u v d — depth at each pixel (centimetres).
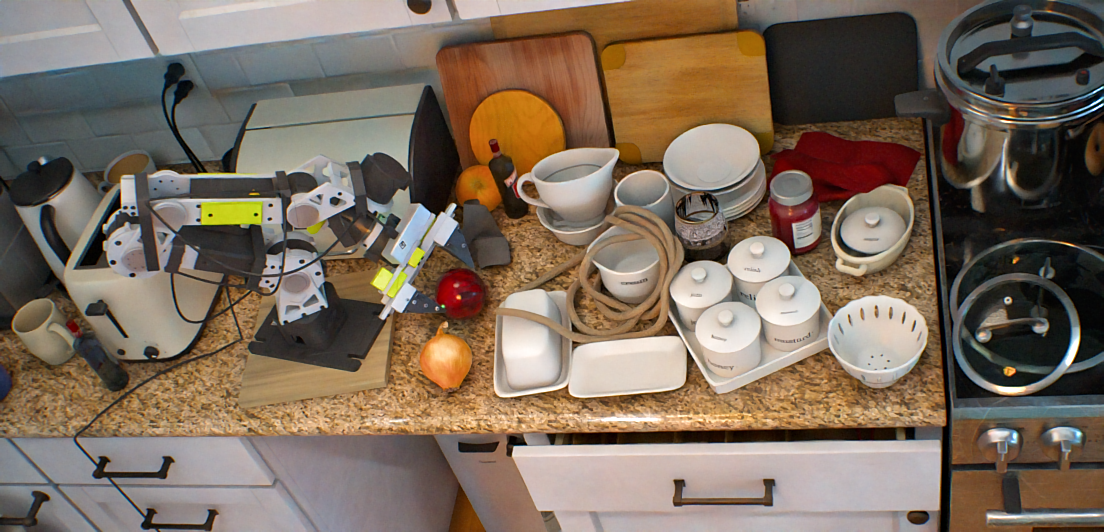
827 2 180.0
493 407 168.0
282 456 194.8
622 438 176.2
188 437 184.4
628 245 179.5
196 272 190.6
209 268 164.5
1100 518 149.8
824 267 171.6
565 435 173.9
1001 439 146.9
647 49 184.3
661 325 167.4
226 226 168.6
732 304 160.6
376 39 197.6
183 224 158.8
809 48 184.9
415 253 171.3
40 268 207.4
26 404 190.7
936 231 169.4
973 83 157.4
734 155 183.2
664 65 185.2
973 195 166.1
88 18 162.0
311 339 178.0
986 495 159.9
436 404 170.8
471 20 191.9
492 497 220.6
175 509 205.9
